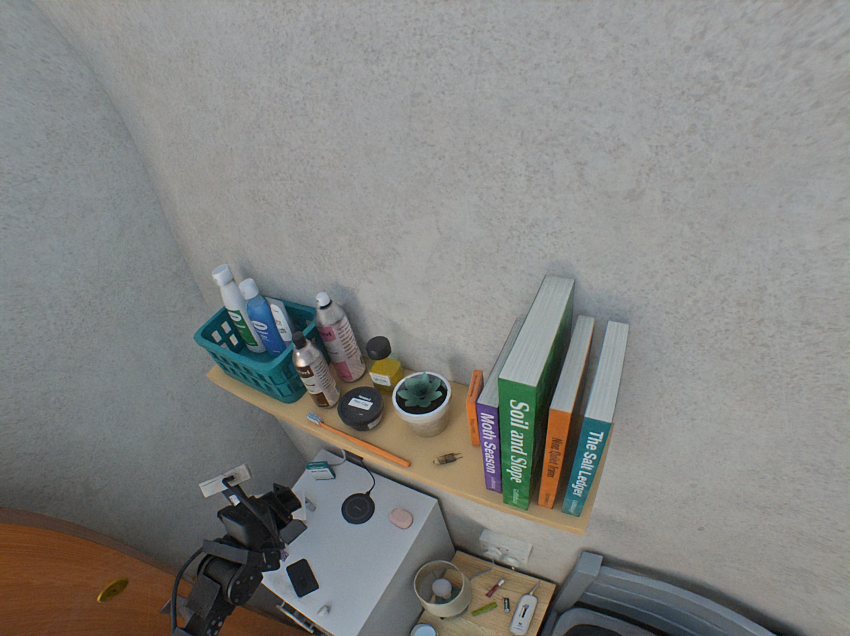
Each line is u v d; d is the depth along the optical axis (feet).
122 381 2.431
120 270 2.301
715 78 0.734
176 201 2.323
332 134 1.422
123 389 2.444
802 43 0.656
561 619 3.244
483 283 1.555
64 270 1.943
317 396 1.952
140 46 1.546
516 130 1.104
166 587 2.324
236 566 1.518
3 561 1.613
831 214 0.783
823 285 0.878
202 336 2.227
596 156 1.035
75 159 1.881
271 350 2.338
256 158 1.698
